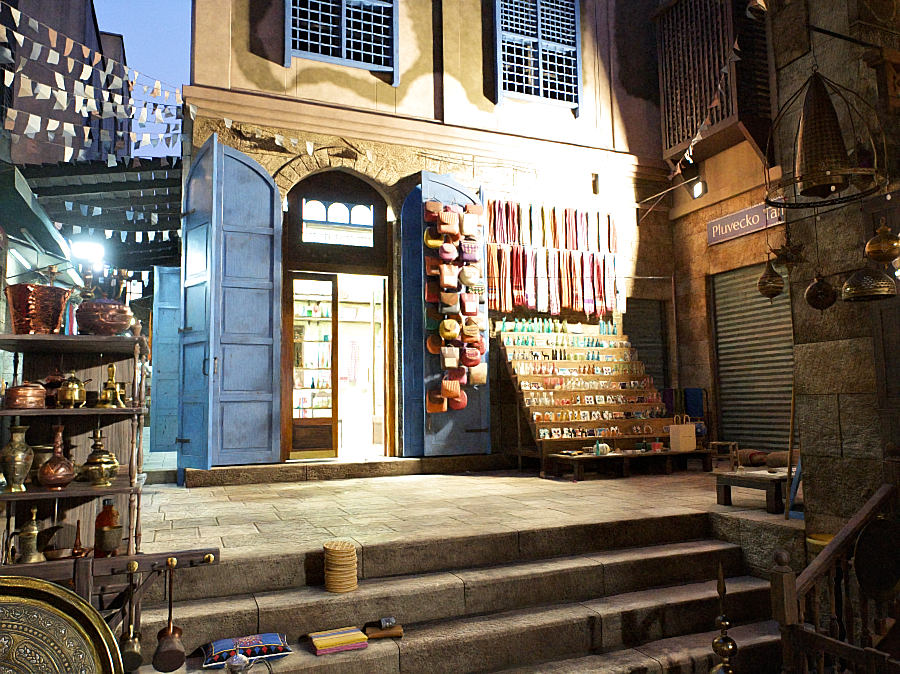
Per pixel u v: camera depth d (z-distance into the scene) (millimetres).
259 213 7672
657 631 3894
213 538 4194
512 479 7230
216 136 6997
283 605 3411
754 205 8642
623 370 8749
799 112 4264
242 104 7680
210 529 4513
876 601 3330
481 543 4188
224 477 7065
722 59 8548
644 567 4270
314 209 8215
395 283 8392
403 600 3644
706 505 5185
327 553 3642
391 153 8486
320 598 3502
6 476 1868
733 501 5369
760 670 3767
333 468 7515
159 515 5156
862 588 3219
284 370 7844
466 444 8136
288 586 3717
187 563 1897
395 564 3962
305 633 3432
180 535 4315
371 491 6424
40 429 2225
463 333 8057
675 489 6170
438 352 8021
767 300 8632
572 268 9100
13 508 5231
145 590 1853
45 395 1946
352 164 8256
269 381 7533
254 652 3086
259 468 7208
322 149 8130
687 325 9801
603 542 4530
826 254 4062
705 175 9569
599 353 8917
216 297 7385
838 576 3424
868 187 3821
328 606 3492
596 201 9607
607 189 9617
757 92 8808
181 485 7140
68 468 1907
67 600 1650
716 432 9314
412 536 4150
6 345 1987
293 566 3737
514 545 4273
